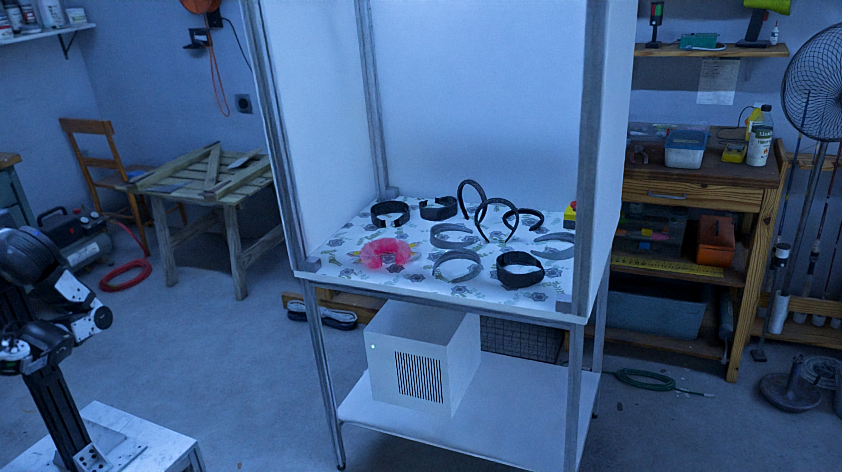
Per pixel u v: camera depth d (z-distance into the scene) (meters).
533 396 2.171
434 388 2.064
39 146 3.675
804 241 2.685
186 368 2.822
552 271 1.723
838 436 2.207
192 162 3.497
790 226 2.679
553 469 1.878
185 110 3.731
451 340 1.991
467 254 1.806
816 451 2.154
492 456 1.940
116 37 3.680
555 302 1.533
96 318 1.414
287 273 3.556
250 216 3.926
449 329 2.038
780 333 2.629
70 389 2.743
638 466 2.148
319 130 1.875
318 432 2.401
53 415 1.549
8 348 1.221
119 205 4.255
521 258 1.759
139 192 3.181
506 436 2.011
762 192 2.094
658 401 2.425
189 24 3.430
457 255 1.818
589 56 1.233
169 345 2.994
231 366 2.812
